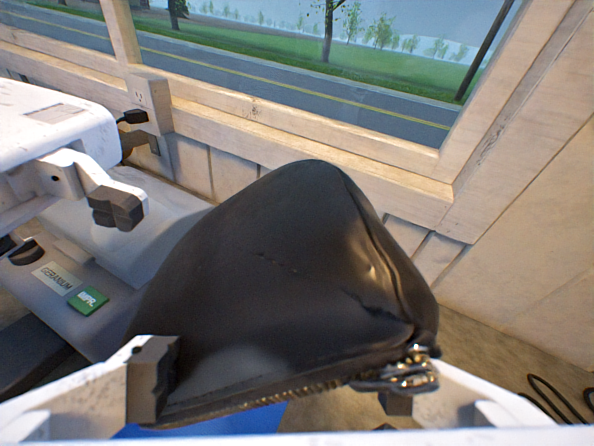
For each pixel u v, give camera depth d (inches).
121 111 23.13
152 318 3.76
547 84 9.71
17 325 11.35
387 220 16.68
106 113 5.33
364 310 2.20
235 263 3.33
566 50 9.03
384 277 2.22
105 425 2.38
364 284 2.23
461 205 13.68
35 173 4.20
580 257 12.63
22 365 10.20
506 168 11.81
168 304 3.72
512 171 11.76
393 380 2.14
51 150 4.23
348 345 2.29
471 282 16.30
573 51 8.97
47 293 10.28
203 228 4.86
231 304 2.96
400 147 15.52
